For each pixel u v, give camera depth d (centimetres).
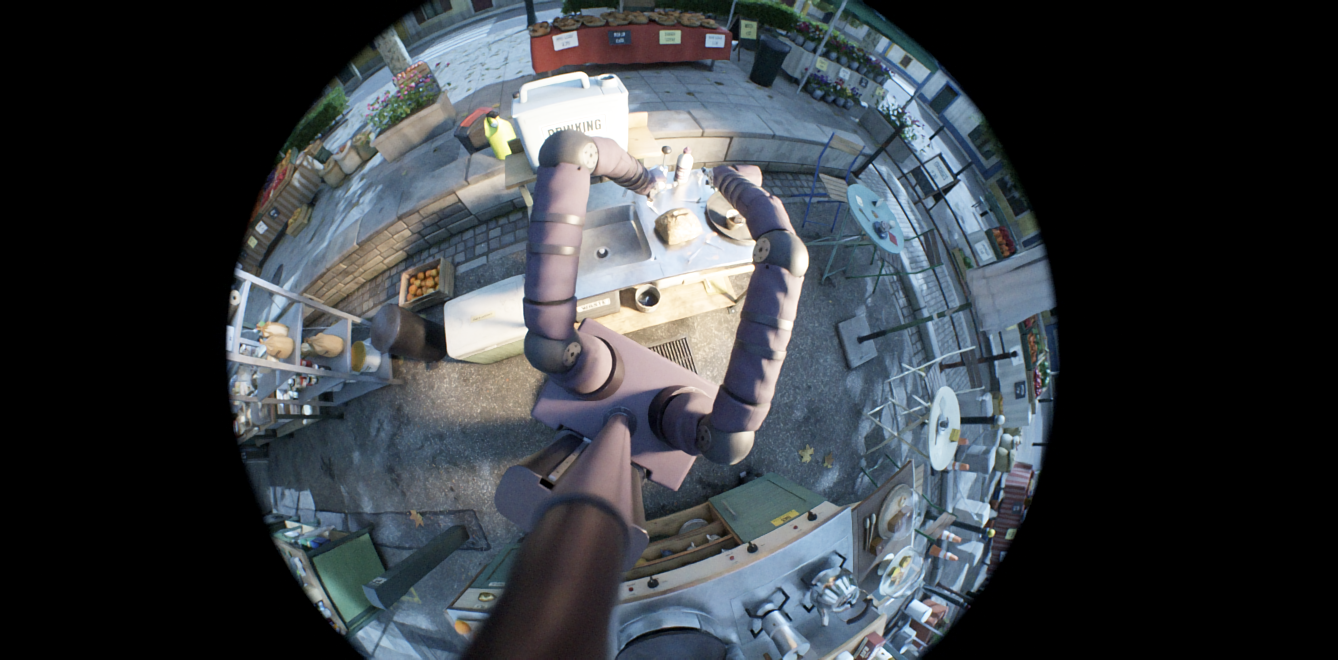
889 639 108.8
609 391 62.6
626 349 67.6
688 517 127.6
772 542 74.1
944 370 173.3
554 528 8.0
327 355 91.8
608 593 5.6
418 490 140.6
